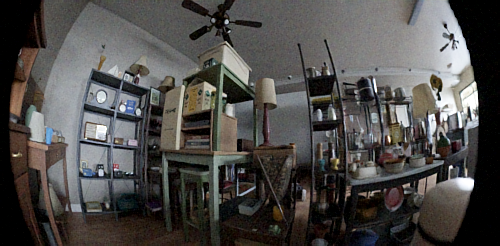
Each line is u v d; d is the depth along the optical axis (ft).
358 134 4.249
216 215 2.935
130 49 4.841
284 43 7.412
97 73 2.962
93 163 3.255
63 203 1.190
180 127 4.039
